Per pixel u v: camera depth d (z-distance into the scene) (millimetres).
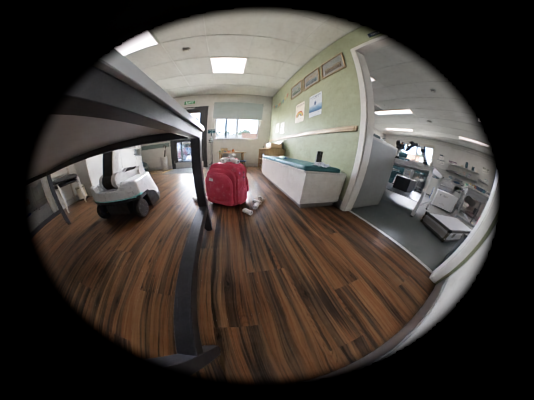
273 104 2673
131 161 1922
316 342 127
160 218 812
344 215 1012
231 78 1582
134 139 383
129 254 419
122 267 323
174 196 1245
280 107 2281
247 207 1102
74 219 438
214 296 334
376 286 319
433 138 1637
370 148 799
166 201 1109
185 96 2155
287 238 723
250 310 289
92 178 938
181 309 147
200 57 706
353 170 938
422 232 625
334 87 800
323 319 227
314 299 328
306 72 1058
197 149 508
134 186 661
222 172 961
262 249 627
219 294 347
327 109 1050
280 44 514
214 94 2328
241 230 782
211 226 745
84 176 822
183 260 301
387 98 1209
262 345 135
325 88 923
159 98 110
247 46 574
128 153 1766
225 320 234
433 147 1820
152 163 2900
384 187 1147
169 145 2797
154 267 402
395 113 1666
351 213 1050
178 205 1049
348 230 791
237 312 275
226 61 938
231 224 839
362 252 563
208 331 173
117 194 580
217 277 430
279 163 1418
